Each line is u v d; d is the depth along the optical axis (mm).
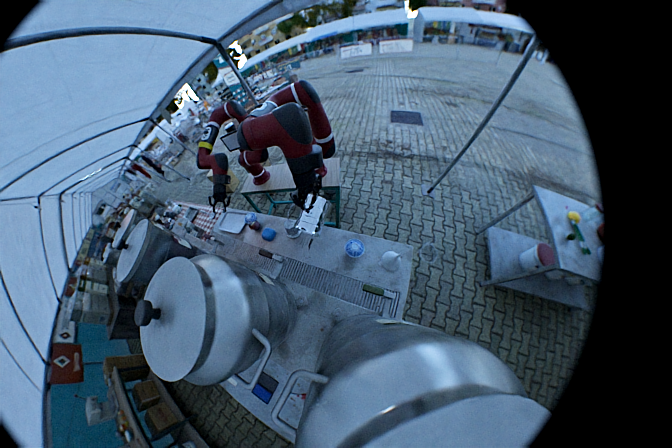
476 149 1151
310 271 807
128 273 317
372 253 731
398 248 677
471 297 759
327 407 95
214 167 704
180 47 572
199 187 3683
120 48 331
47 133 434
